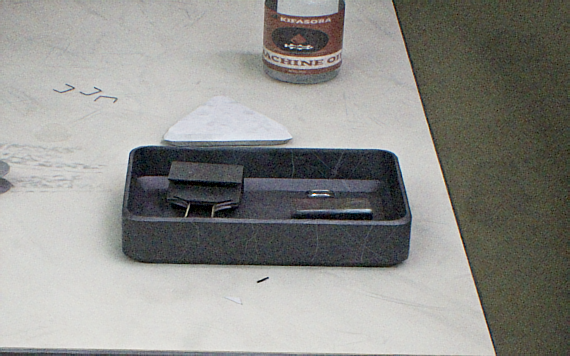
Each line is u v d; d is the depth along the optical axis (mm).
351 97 873
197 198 729
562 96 1194
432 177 781
